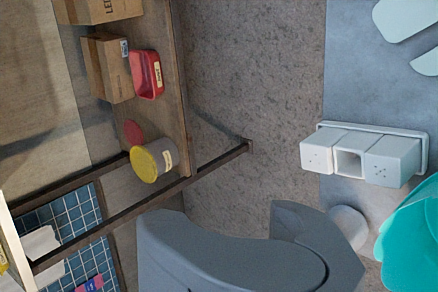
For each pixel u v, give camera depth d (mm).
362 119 550
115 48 1237
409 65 481
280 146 1424
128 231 1774
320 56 1185
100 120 1531
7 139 1296
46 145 1397
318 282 146
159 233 186
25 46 1266
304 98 1279
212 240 178
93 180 1532
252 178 1587
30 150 1360
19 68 1269
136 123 1411
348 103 555
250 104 1446
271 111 1392
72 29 1363
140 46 1230
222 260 161
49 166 1425
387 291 1344
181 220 204
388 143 496
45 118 1371
